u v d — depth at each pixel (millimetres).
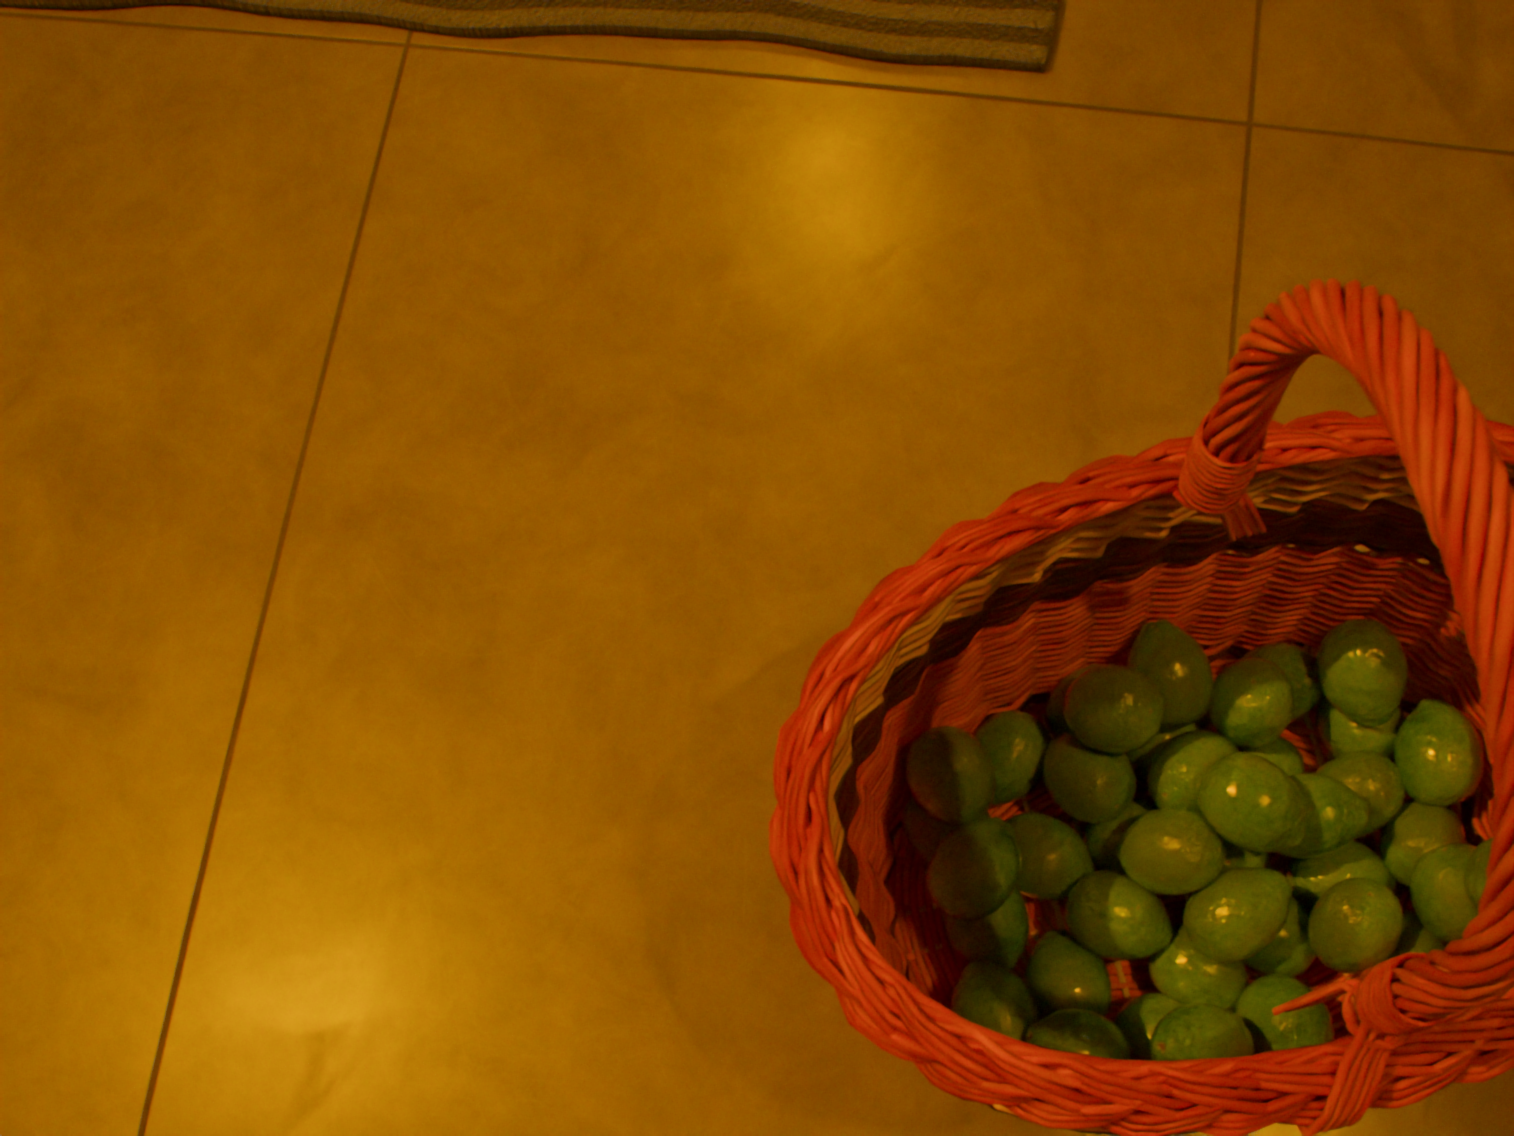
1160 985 800
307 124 991
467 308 956
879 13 990
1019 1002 771
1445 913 758
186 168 986
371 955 860
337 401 943
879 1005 560
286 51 1006
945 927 812
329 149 986
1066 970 786
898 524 914
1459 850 761
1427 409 362
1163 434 924
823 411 933
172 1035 852
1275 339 450
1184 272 950
